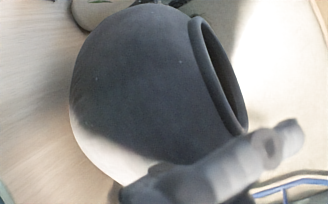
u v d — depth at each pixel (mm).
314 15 723
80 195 251
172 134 183
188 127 185
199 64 197
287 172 927
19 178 194
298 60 793
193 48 202
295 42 777
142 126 181
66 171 247
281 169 932
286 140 90
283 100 853
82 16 332
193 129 187
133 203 65
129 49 186
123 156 191
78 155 271
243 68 867
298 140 92
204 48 199
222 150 82
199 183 69
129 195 100
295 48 784
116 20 211
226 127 212
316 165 877
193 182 69
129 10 221
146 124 180
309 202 915
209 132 196
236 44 849
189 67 192
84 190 259
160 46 188
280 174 939
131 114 180
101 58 192
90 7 326
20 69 234
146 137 183
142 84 179
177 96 182
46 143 237
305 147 873
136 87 179
